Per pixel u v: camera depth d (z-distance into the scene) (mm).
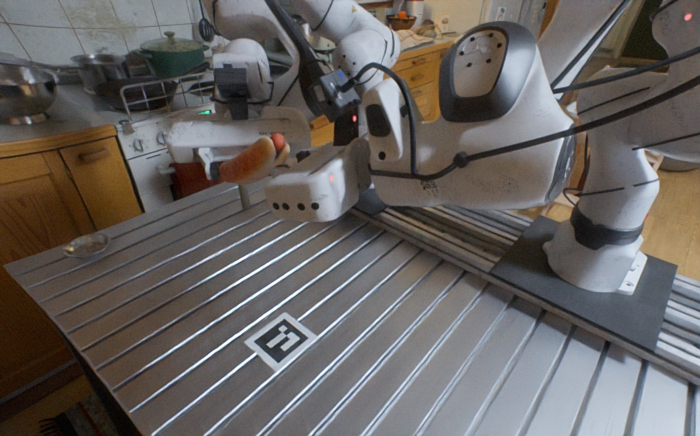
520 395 648
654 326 722
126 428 1199
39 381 1467
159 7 1763
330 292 820
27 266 861
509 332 754
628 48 6708
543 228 966
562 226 832
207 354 689
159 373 657
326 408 616
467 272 892
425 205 402
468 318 777
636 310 752
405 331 744
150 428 585
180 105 1453
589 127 283
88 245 893
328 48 2159
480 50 361
